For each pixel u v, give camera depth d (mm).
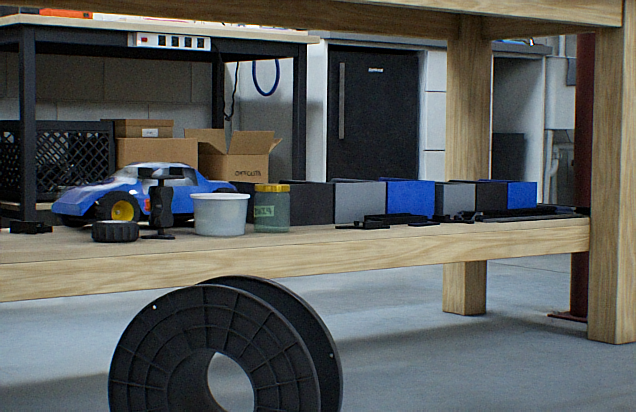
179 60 4637
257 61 4801
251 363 1484
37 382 2240
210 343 1499
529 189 2848
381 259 2346
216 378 2294
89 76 4483
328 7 2804
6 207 3771
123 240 2023
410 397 2149
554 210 2821
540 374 2366
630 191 2697
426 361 2486
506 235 2573
